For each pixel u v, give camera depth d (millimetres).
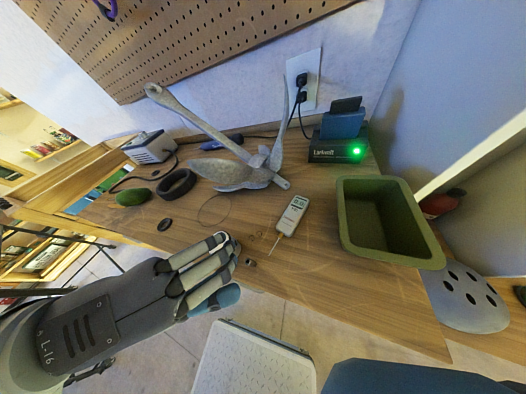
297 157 333
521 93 101
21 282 1463
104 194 532
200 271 102
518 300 356
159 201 383
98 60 426
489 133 117
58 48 449
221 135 253
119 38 359
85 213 469
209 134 251
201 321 880
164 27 315
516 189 322
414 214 134
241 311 854
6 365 62
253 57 331
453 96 151
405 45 242
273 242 210
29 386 66
